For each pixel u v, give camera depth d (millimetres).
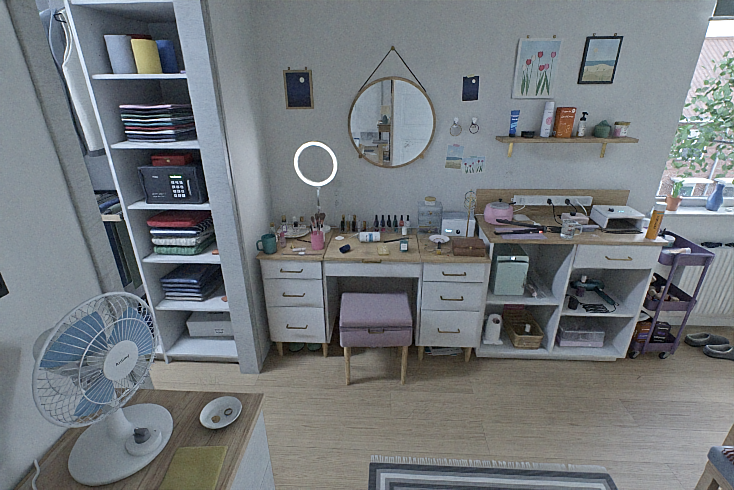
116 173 1896
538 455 1776
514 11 2008
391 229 2451
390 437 1873
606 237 2039
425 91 2180
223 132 1746
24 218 803
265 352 2428
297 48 2138
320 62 2160
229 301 2088
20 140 791
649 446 1816
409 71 2153
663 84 2107
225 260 1985
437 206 2464
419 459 1762
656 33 2012
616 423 1939
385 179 2412
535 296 2210
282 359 2410
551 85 2126
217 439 885
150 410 938
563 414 1994
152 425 879
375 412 2016
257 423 985
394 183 2419
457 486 1637
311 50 2138
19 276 793
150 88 2156
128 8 1721
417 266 2072
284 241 2277
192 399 998
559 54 2062
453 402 2075
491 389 2161
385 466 1726
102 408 815
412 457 1772
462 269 2061
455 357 2415
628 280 2258
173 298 2277
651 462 1739
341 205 2484
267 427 1933
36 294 833
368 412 2016
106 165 2470
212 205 1864
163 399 999
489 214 2222
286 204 2518
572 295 2394
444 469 1710
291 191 2479
